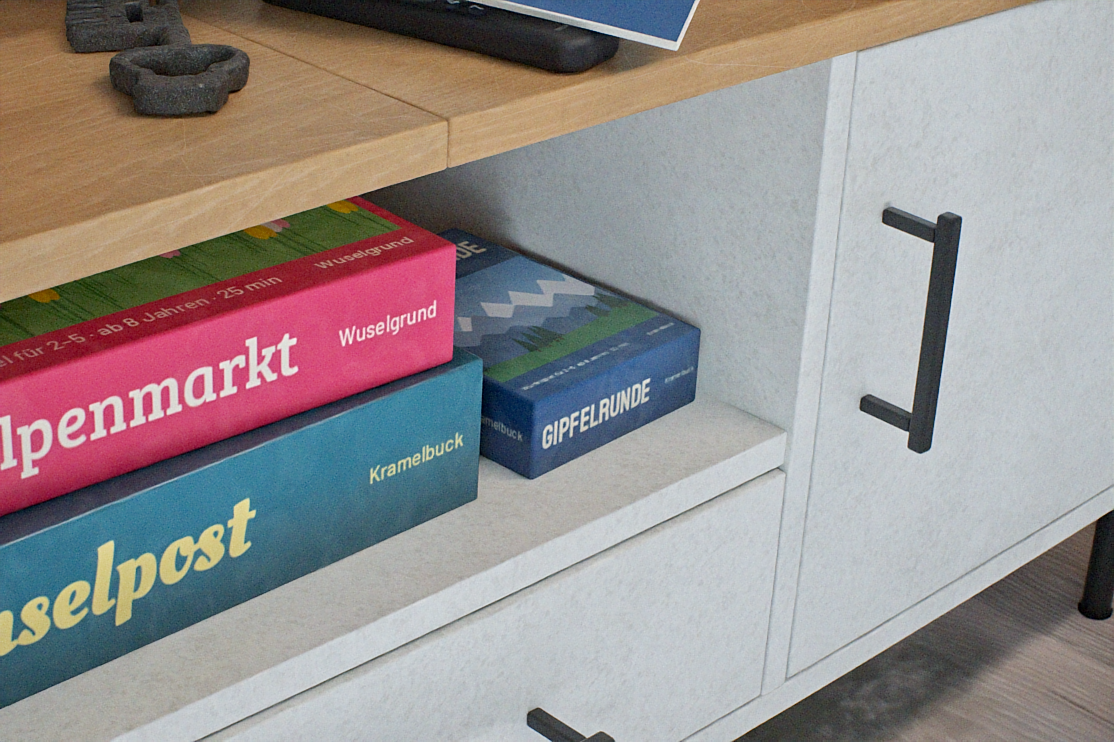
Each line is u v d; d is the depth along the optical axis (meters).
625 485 0.992
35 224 0.695
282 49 0.868
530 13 0.858
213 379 0.849
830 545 1.106
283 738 0.859
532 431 0.981
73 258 0.700
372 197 1.237
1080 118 1.142
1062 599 1.510
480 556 0.930
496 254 1.124
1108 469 1.315
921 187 1.051
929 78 1.024
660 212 1.071
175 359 0.833
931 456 1.149
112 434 0.824
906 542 1.162
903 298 1.074
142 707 0.818
